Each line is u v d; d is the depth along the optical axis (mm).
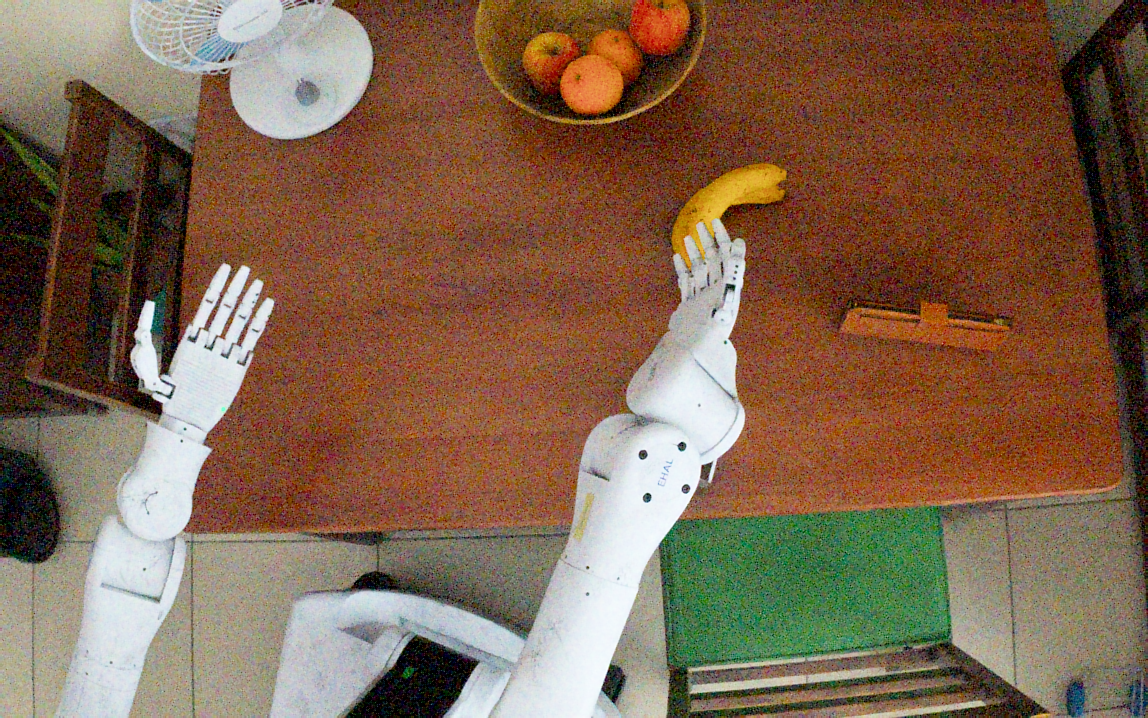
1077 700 1785
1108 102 1896
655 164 1351
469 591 2019
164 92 1793
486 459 1295
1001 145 1307
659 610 1973
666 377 988
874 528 1507
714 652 1501
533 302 1330
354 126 1410
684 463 983
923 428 1245
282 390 1342
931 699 1199
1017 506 1936
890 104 1334
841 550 1509
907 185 1309
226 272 1115
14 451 2033
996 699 1154
